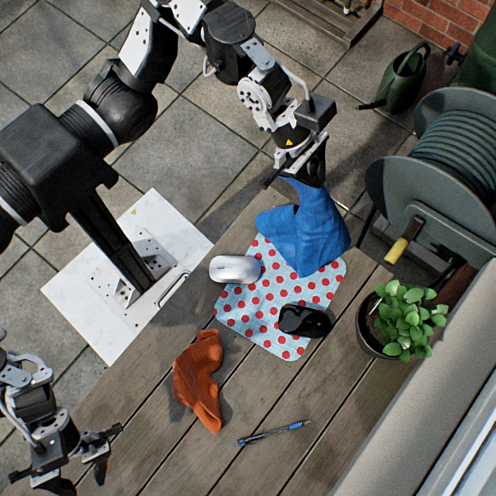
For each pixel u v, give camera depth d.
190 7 0.755
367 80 2.320
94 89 0.880
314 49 2.387
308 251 1.029
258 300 1.107
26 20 2.506
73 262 1.566
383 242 2.053
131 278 1.381
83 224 1.029
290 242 1.131
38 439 0.726
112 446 1.019
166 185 2.175
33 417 0.745
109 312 1.509
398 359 0.956
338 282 1.115
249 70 0.744
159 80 0.881
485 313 0.955
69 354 1.945
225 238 1.161
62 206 0.883
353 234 2.069
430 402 0.905
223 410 1.035
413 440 0.885
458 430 0.867
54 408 0.761
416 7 2.291
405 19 2.382
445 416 0.896
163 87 2.344
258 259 1.139
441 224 1.047
